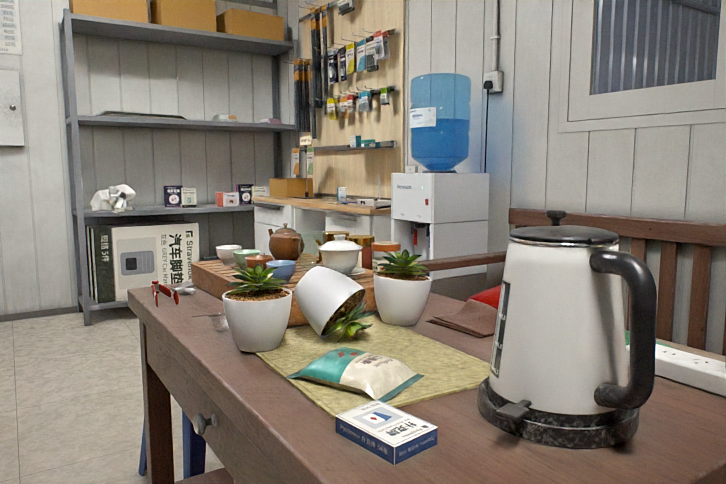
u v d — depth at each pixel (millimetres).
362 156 3427
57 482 1742
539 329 598
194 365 883
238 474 811
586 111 2116
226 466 858
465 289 2472
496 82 2440
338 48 3404
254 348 868
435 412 669
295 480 577
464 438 605
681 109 1820
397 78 3072
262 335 859
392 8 3066
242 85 4267
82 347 3060
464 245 2441
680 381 754
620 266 544
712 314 1784
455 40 2693
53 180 3651
